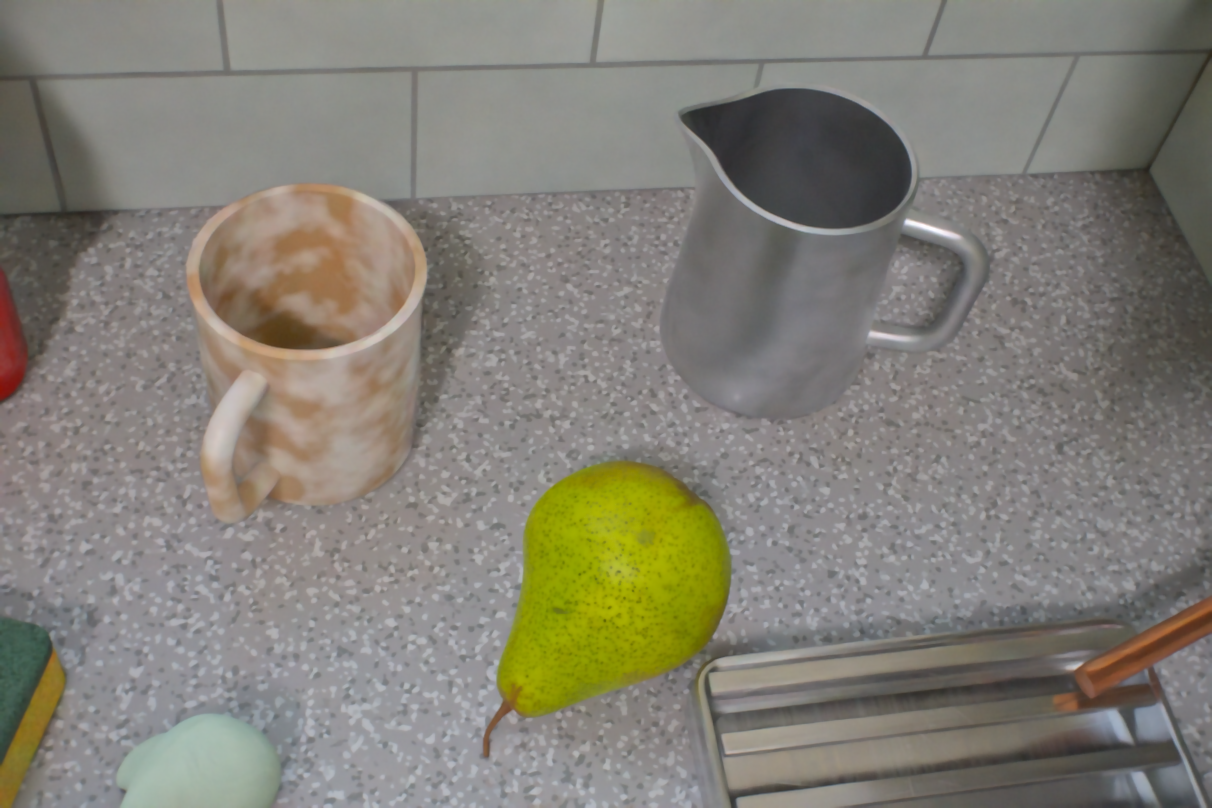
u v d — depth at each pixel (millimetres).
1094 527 606
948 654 526
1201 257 703
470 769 511
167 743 460
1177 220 720
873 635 563
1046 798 527
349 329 593
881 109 676
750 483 599
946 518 600
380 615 543
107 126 606
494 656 538
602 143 662
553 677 503
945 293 676
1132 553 601
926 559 587
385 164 649
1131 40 669
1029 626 538
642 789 515
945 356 653
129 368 596
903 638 529
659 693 538
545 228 670
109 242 634
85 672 516
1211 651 577
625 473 507
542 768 515
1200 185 700
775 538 584
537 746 520
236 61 591
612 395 617
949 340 599
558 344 630
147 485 564
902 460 615
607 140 661
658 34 618
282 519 562
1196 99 699
